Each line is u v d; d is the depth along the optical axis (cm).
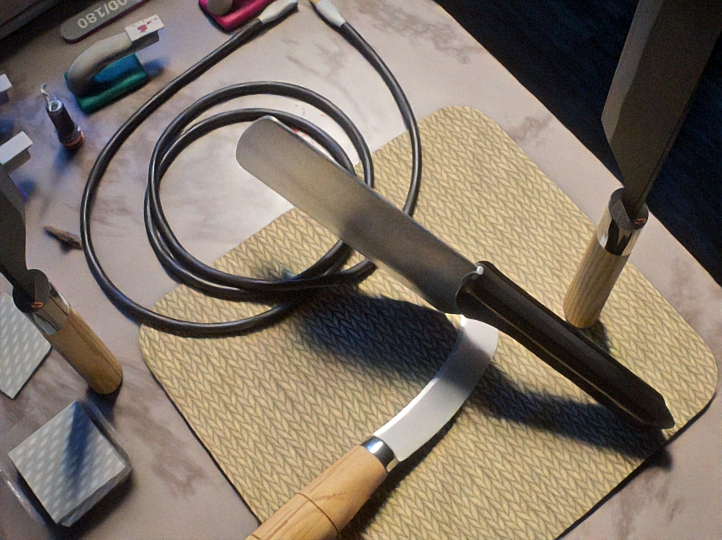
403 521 50.2
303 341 54.4
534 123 60.8
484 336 54.1
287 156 47.7
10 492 51.3
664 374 53.3
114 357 52.9
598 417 52.3
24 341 54.7
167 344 54.4
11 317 55.4
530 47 156.0
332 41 63.6
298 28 64.1
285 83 61.5
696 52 32.2
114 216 58.4
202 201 58.7
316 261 56.5
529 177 58.6
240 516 50.8
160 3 65.3
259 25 63.5
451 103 61.5
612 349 54.0
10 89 62.6
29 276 42.0
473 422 52.3
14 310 55.6
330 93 61.9
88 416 51.1
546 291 55.5
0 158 56.4
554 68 154.2
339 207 49.7
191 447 52.4
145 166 59.8
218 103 61.7
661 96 36.2
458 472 51.2
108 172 59.7
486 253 56.5
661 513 50.5
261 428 52.4
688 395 52.7
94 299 56.1
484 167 58.9
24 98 62.2
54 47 64.0
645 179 39.9
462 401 52.3
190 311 55.2
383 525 50.1
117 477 50.4
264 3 64.4
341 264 56.4
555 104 151.3
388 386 53.3
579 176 59.1
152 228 57.3
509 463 51.4
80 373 50.1
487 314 48.5
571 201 57.9
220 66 62.9
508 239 56.9
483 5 159.7
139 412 53.2
